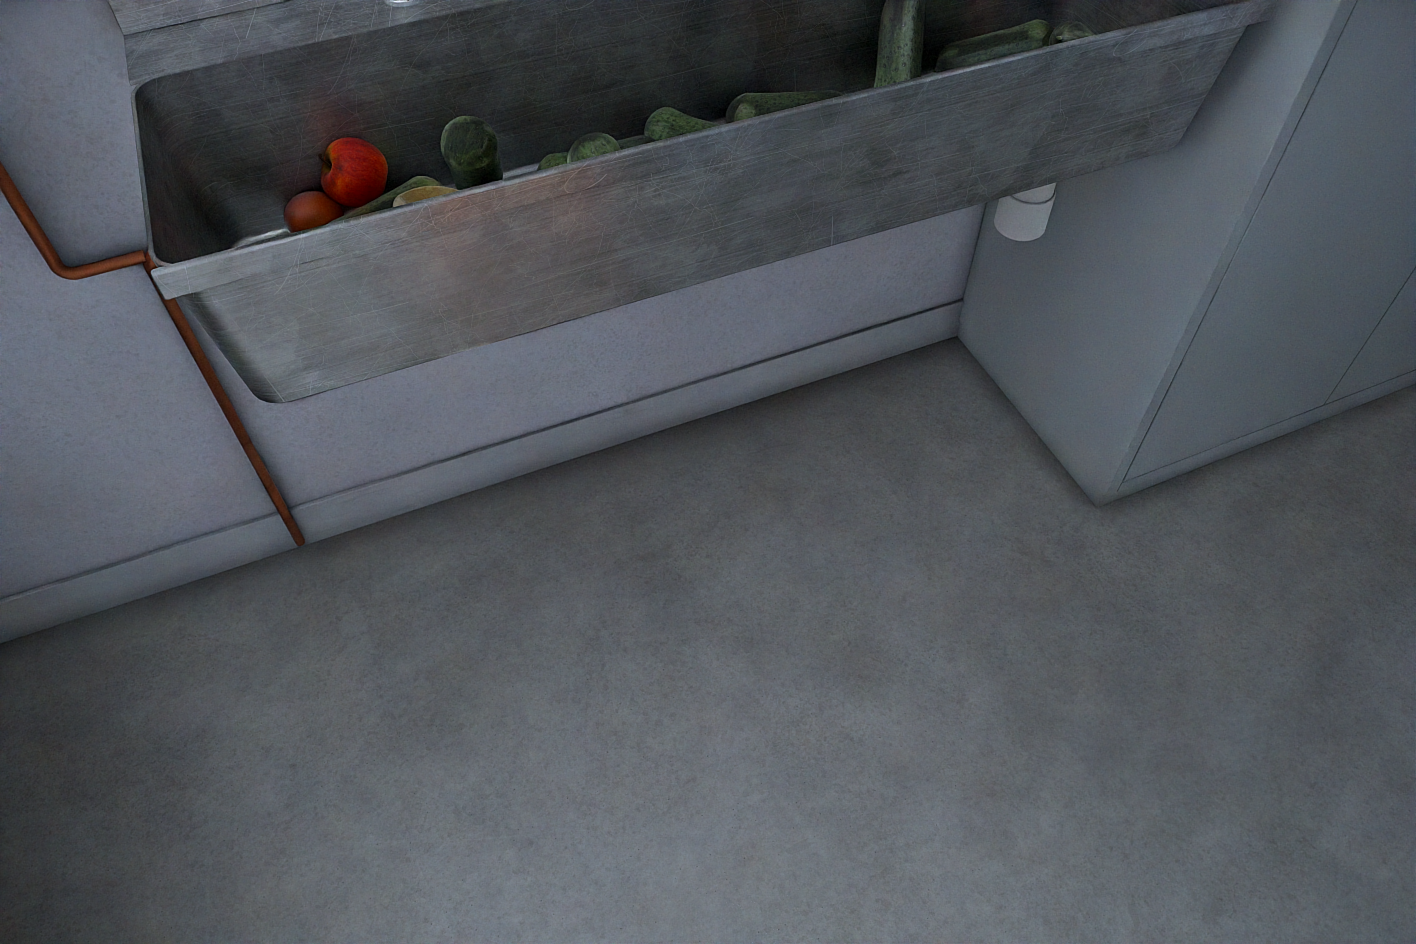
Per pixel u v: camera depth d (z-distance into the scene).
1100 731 1.455
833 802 1.394
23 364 1.236
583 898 1.317
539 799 1.398
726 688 1.500
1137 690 1.494
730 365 1.763
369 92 1.047
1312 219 1.296
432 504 1.708
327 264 0.844
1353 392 1.761
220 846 1.358
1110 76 1.046
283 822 1.378
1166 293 1.384
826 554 1.644
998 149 1.069
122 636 1.554
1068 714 1.472
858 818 1.381
